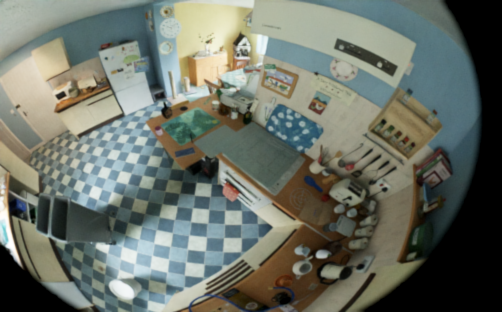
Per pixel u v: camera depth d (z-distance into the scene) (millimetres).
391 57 221
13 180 596
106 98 2313
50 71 1404
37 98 1524
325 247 530
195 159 1192
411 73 348
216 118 1607
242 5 3002
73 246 723
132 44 2077
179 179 1892
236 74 2893
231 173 1275
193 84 4008
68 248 651
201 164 1752
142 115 2916
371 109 648
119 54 2026
